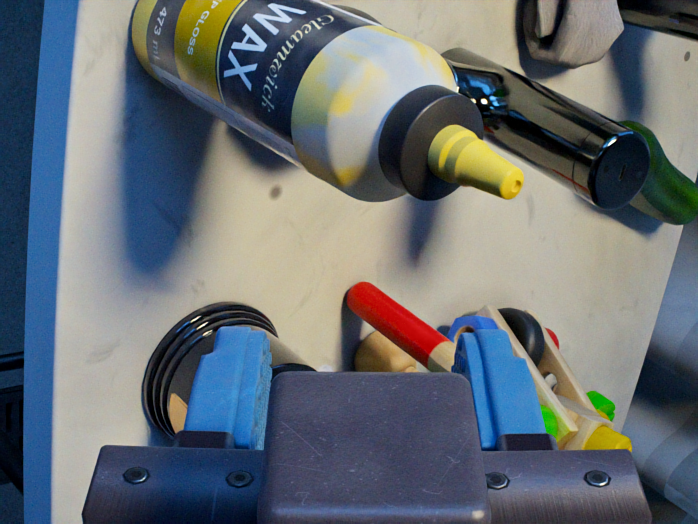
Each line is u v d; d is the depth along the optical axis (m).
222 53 0.430
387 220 0.651
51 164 0.514
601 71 0.723
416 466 0.149
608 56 0.721
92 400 0.566
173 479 0.178
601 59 0.718
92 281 0.536
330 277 0.641
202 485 0.177
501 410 0.208
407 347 0.611
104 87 0.496
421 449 0.152
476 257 0.718
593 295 0.827
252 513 0.171
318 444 0.153
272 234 0.599
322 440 0.154
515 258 0.745
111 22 0.484
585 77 0.714
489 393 0.215
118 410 0.580
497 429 0.203
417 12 0.598
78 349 0.547
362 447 0.153
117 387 0.573
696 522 3.126
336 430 0.156
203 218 0.565
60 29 0.490
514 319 0.723
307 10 0.419
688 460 2.879
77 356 0.549
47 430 0.565
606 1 0.633
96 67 0.489
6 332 1.376
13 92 1.248
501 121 0.564
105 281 0.541
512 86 0.570
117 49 0.492
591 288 0.821
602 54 0.657
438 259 0.695
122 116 0.509
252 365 0.223
